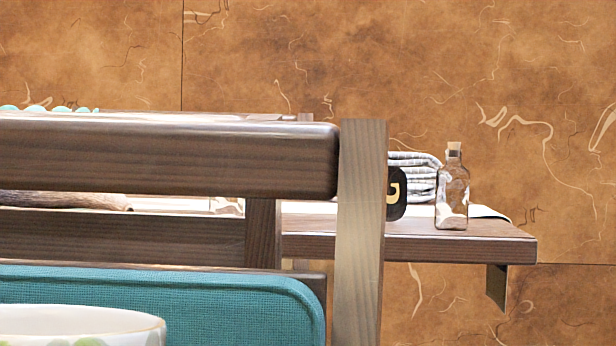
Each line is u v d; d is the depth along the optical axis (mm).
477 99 3292
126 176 1023
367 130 1001
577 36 3280
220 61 3283
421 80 3288
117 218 1493
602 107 3294
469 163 3305
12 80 3285
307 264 2935
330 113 3294
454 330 3338
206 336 963
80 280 969
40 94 3288
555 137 3300
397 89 3290
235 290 960
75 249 1497
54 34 3277
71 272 979
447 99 3292
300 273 987
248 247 1443
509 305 3333
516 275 3327
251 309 958
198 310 961
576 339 3340
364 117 3295
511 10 3275
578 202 3313
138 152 1018
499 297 2336
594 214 3315
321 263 3324
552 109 3294
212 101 3291
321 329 968
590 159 3305
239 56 3282
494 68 3286
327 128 1006
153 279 965
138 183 1023
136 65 3283
